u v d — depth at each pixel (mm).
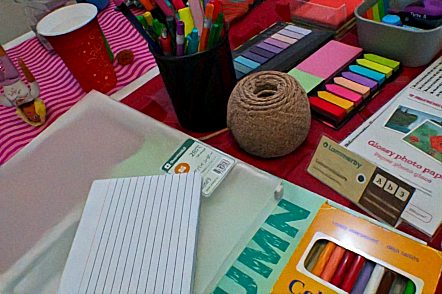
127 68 571
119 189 325
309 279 255
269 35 526
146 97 463
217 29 352
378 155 350
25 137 493
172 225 292
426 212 300
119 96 523
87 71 495
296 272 261
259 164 378
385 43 439
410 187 290
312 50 475
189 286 259
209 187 323
